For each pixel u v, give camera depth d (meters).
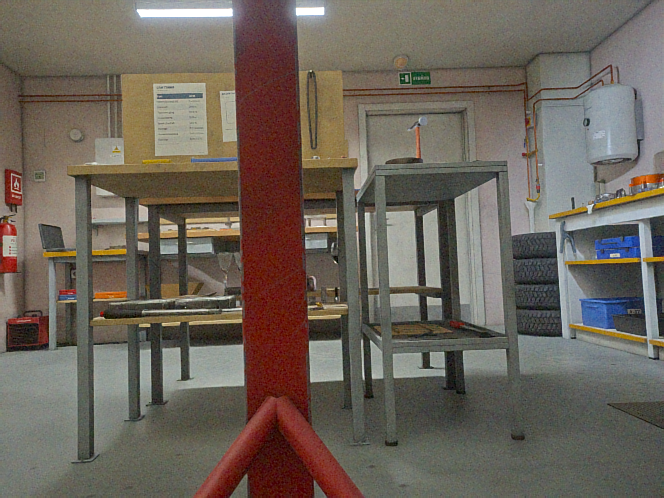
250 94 0.475
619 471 1.331
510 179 4.760
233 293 2.491
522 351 3.207
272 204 0.470
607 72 4.306
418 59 4.547
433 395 2.174
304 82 2.123
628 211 2.932
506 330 1.617
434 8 3.679
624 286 3.685
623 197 2.900
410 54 4.435
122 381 2.762
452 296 2.211
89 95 4.591
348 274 1.622
